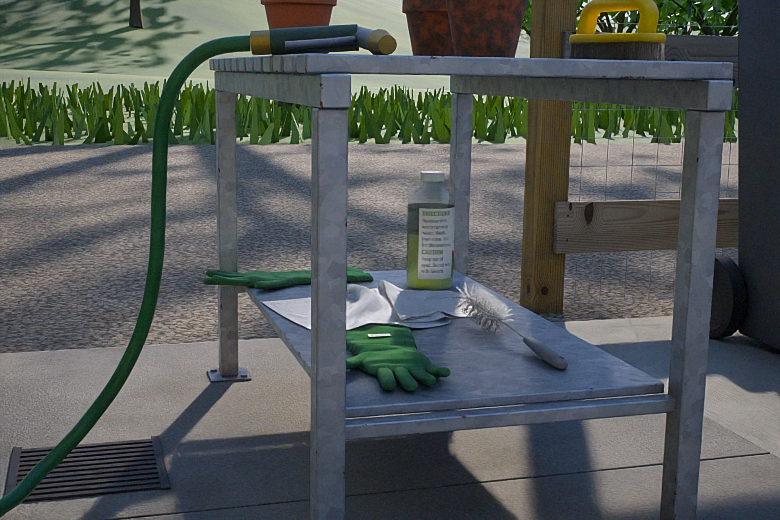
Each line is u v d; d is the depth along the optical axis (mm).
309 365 1458
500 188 5737
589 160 7715
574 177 6420
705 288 1349
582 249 2734
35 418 1853
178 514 1464
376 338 1568
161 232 1437
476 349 1556
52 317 2624
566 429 1841
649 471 1652
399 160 7439
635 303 2897
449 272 1971
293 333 1633
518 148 8832
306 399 1985
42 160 6971
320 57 1164
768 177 2324
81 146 8247
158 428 1812
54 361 2212
